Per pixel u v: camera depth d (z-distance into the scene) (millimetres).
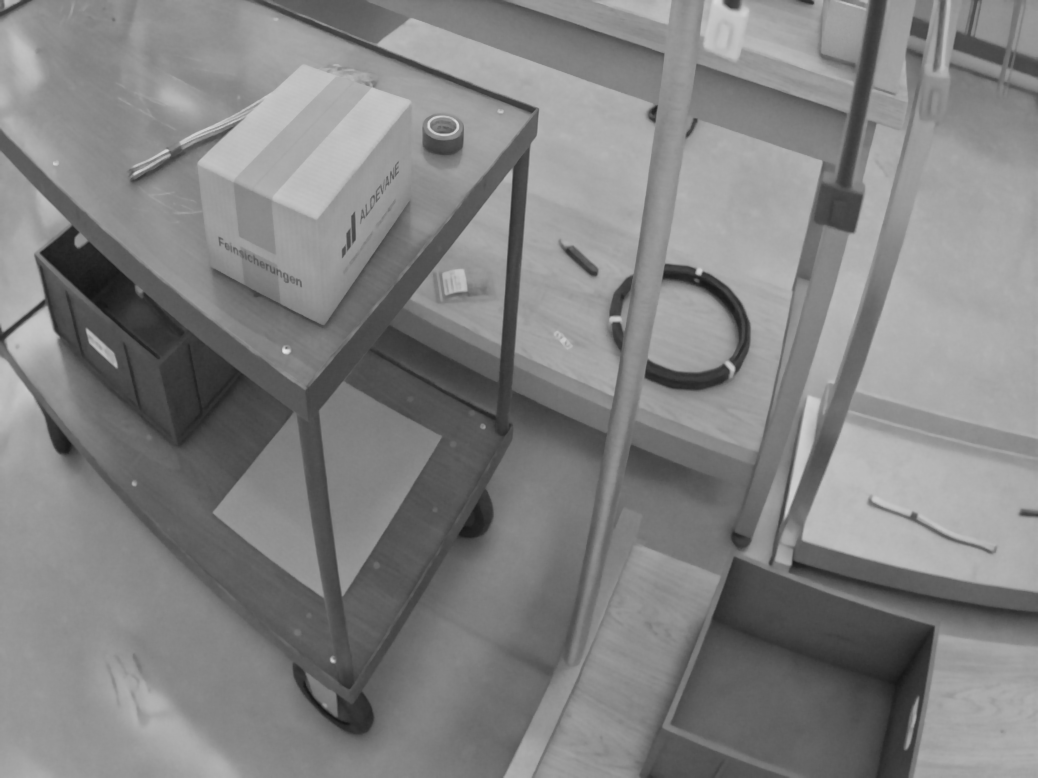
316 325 751
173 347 1136
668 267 1789
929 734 836
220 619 1141
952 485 1414
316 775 929
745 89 1177
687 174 2554
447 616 1244
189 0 1327
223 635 1115
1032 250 2207
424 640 1195
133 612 1092
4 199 1970
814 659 1000
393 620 980
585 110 2845
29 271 1761
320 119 848
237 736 953
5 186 2020
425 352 1822
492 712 1084
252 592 970
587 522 1453
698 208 2401
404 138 895
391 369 1414
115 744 853
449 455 1262
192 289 759
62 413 1143
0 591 1000
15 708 814
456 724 1057
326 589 788
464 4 1373
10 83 1017
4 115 946
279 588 988
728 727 914
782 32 1178
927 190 2523
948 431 1531
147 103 1039
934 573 1172
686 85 716
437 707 1082
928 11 3417
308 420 682
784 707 931
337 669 860
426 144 1037
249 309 752
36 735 793
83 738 835
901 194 1093
